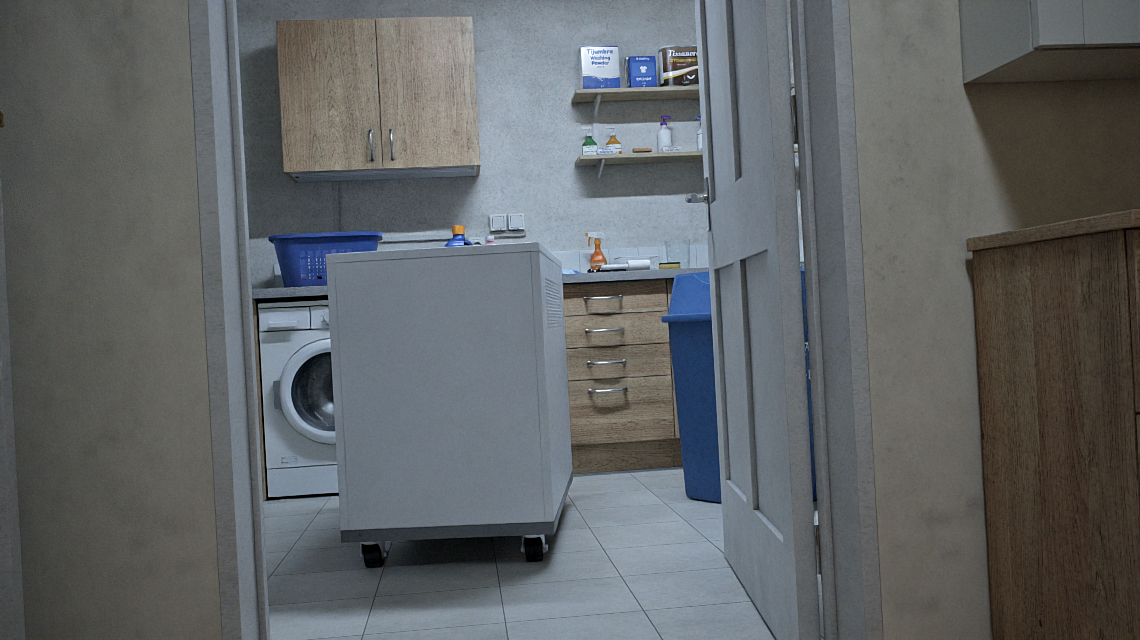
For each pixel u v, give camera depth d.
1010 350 1.552
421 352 2.854
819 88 1.723
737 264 2.335
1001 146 1.680
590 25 5.040
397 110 4.612
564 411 3.521
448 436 2.850
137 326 1.524
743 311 2.303
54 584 1.508
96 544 1.515
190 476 1.531
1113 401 1.313
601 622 2.301
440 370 2.851
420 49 4.626
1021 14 1.491
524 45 5.002
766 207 1.942
